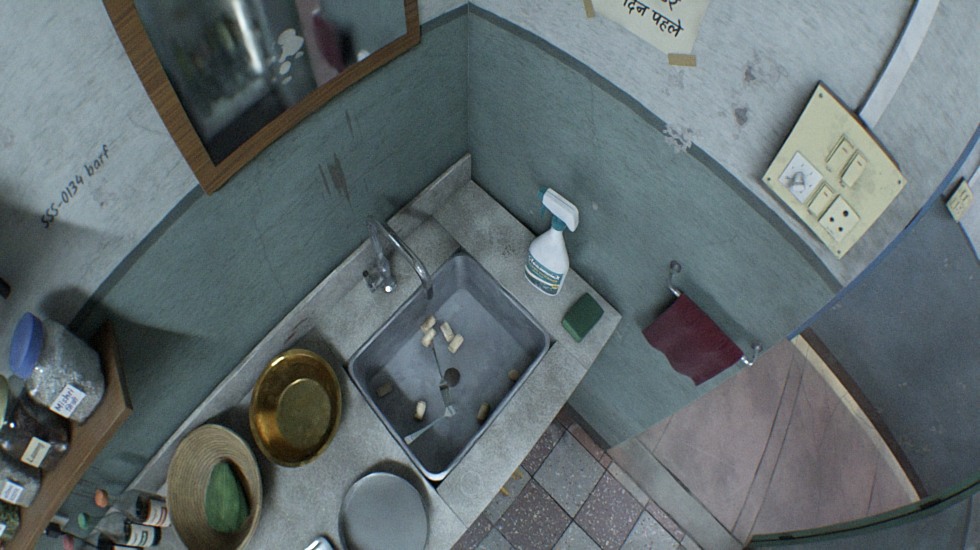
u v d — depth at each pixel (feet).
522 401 2.688
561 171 2.738
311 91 1.837
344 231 2.817
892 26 0.632
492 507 4.747
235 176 1.809
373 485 2.405
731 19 1.244
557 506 4.731
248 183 1.905
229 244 2.002
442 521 2.304
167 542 2.040
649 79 1.771
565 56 2.110
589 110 2.217
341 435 2.559
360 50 1.927
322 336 2.913
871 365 4.407
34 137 0.778
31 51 0.615
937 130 0.610
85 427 1.166
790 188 1.301
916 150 0.746
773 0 1.039
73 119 0.921
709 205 1.887
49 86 0.758
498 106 2.857
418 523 2.273
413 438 2.808
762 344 2.005
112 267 1.386
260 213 2.086
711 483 4.709
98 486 1.743
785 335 1.816
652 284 2.617
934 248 2.635
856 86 0.904
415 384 3.266
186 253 1.768
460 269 3.425
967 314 2.145
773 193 1.511
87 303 1.315
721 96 1.496
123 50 0.988
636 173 2.205
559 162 2.700
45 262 1.020
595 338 2.907
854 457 4.471
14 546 0.720
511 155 3.090
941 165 0.640
